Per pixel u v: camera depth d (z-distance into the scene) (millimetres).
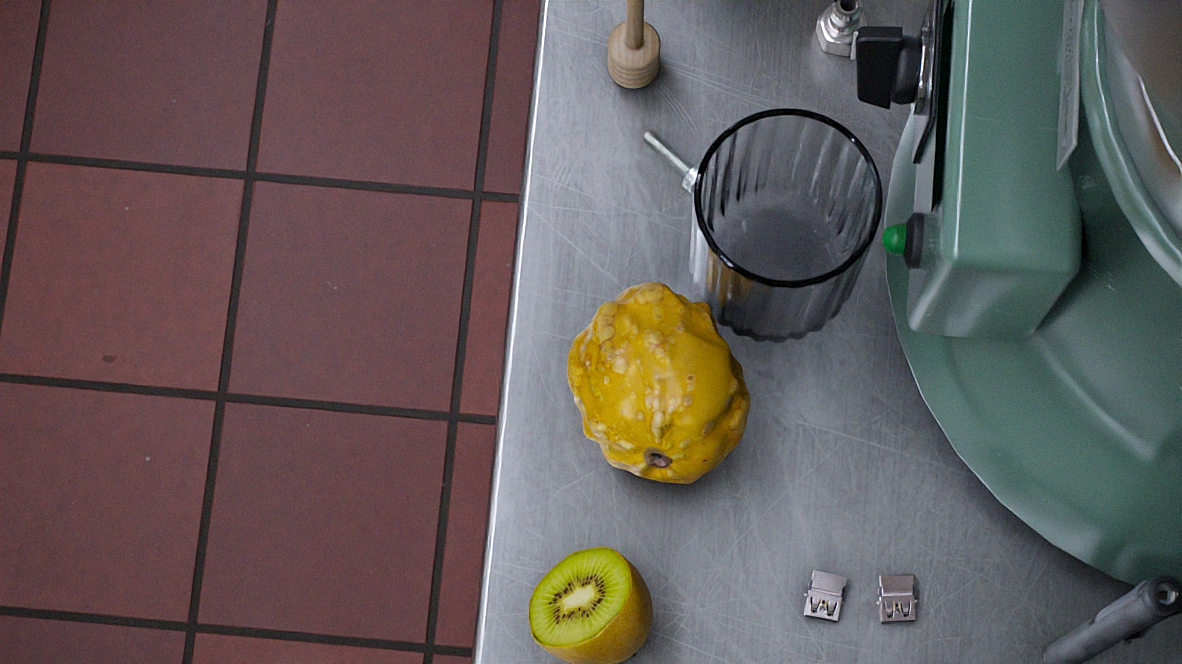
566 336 960
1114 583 938
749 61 986
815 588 929
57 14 1733
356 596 1638
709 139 979
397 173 1707
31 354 1676
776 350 959
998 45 803
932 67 846
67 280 1688
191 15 1733
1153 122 694
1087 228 791
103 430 1664
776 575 938
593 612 899
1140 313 787
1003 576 938
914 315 864
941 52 833
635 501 945
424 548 1646
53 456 1660
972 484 947
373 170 1707
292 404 1669
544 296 964
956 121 798
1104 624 820
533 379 956
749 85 984
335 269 1691
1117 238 769
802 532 942
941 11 849
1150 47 519
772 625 934
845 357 958
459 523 1650
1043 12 806
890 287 941
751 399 954
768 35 989
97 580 1640
